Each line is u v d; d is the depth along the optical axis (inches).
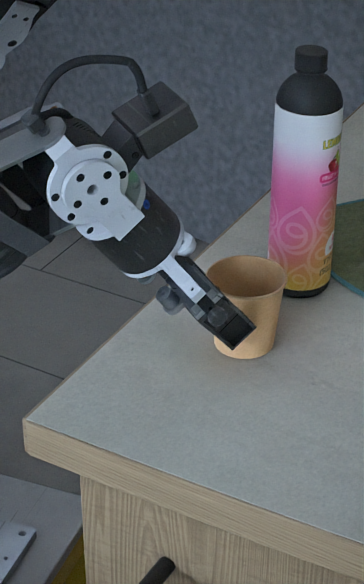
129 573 39.29
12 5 50.38
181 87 108.82
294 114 39.44
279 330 41.40
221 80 105.88
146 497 36.47
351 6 95.14
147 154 34.54
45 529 57.93
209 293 35.70
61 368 99.69
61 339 102.91
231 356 40.13
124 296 108.15
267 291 40.75
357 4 94.74
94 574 40.19
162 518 37.30
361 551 33.38
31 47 117.56
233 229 46.66
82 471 37.30
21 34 51.90
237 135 107.44
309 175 40.39
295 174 40.47
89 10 111.24
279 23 99.83
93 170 33.41
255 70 103.30
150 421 37.51
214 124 108.42
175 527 37.21
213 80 106.39
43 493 59.97
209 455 36.26
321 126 39.54
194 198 113.52
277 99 39.93
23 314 105.80
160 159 113.94
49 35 115.50
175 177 113.79
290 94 39.42
